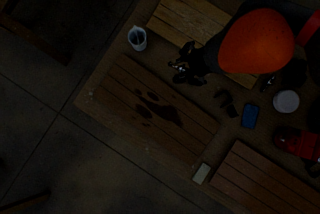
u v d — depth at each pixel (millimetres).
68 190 1790
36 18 1772
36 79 1778
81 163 1788
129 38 932
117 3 1774
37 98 1783
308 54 461
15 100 1779
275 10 440
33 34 1396
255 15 424
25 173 1786
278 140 1000
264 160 1014
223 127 1050
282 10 458
